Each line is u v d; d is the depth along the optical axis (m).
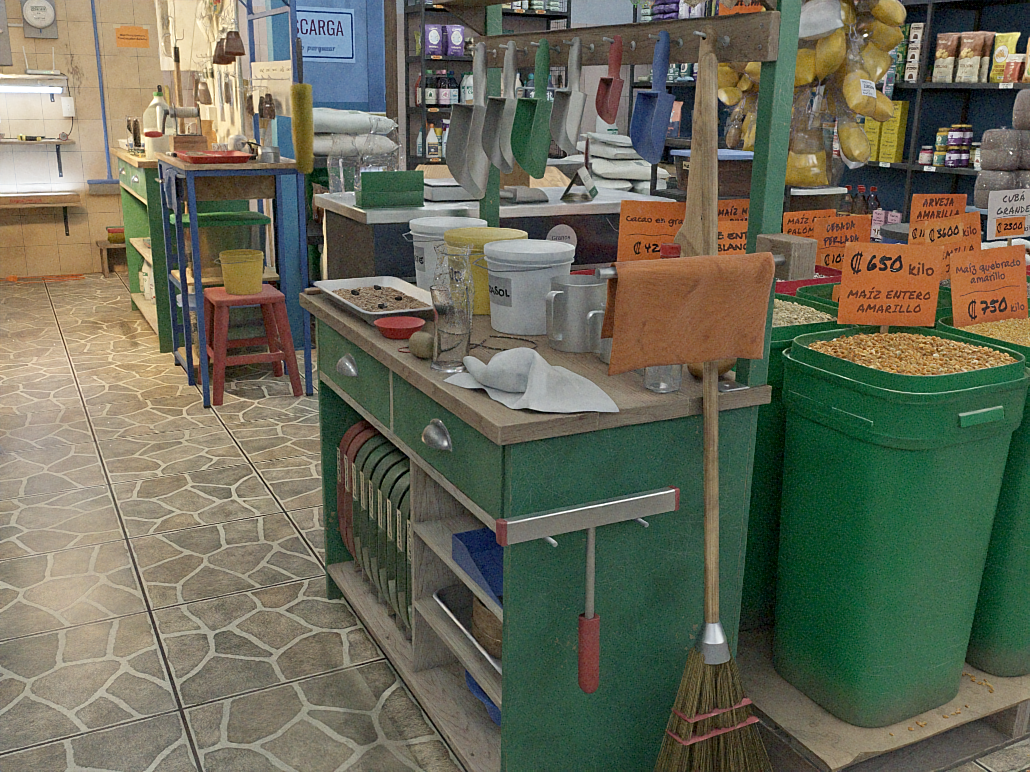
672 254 1.541
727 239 2.204
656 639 1.698
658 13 7.584
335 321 2.078
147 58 6.579
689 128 7.984
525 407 1.476
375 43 15.935
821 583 1.846
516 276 1.907
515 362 1.537
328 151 4.974
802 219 3.278
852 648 1.808
